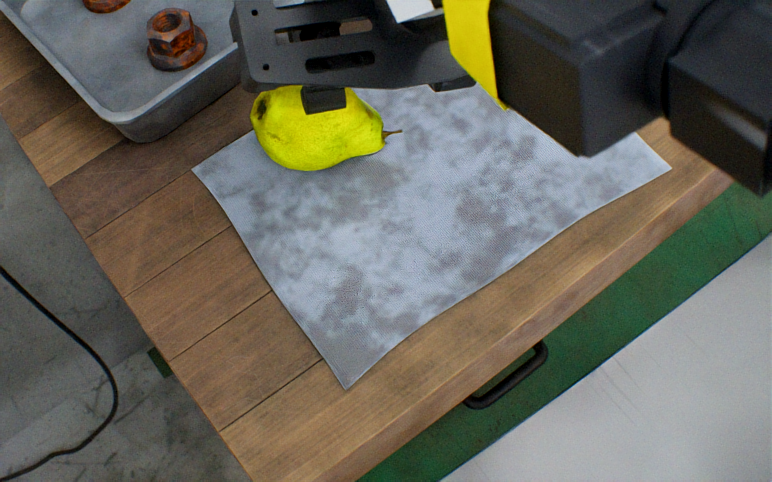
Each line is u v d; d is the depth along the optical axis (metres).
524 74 0.266
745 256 0.648
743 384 0.597
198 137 0.694
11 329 1.399
